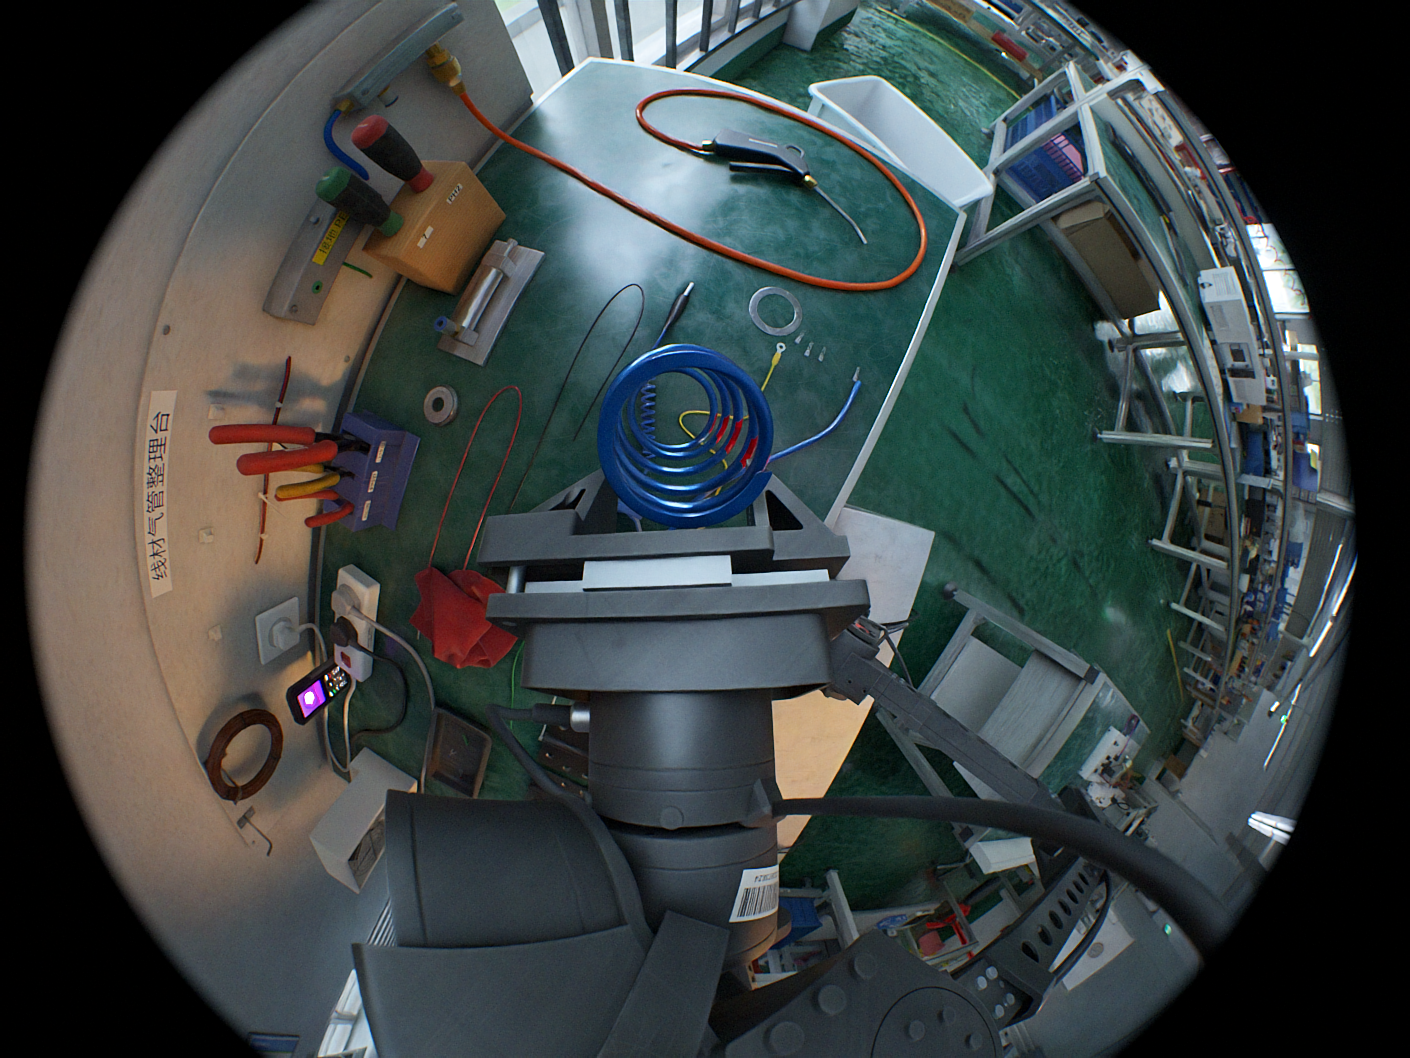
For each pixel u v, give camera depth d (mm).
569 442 359
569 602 95
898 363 348
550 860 54
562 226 300
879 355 346
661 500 144
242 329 133
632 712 89
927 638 1291
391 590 388
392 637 376
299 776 373
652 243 311
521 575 106
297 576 342
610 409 112
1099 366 1020
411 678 419
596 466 366
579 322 330
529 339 331
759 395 116
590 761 96
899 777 1485
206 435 139
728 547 99
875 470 1132
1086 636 1381
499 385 341
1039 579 1264
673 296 328
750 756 87
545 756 442
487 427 351
